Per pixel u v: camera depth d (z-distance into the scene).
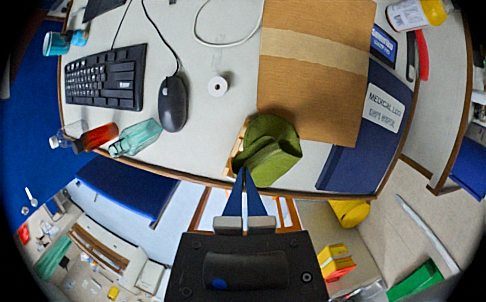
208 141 0.275
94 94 0.219
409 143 0.241
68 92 0.209
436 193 0.130
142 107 0.252
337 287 0.478
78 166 0.596
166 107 0.215
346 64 0.200
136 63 0.206
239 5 0.183
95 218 1.869
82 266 1.117
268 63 0.217
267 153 0.213
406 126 0.237
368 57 0.181
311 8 0.154
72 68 0.185
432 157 0.160
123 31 0.188
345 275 0.544
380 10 0.150
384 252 0.546
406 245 0.403
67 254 0.930
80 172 0.282
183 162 0.294
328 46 0.193
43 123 0.277
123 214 1.571
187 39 0.206
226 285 0.053
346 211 0.827
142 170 0.397
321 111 0.239
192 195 1.289
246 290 0.054
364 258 0.633
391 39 0.163
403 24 0.122
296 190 0.311
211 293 0.051
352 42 0.177
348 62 0.197
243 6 0.184
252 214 0.112
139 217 1.534
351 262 0.509
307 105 0.240
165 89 0.205
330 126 0.243
